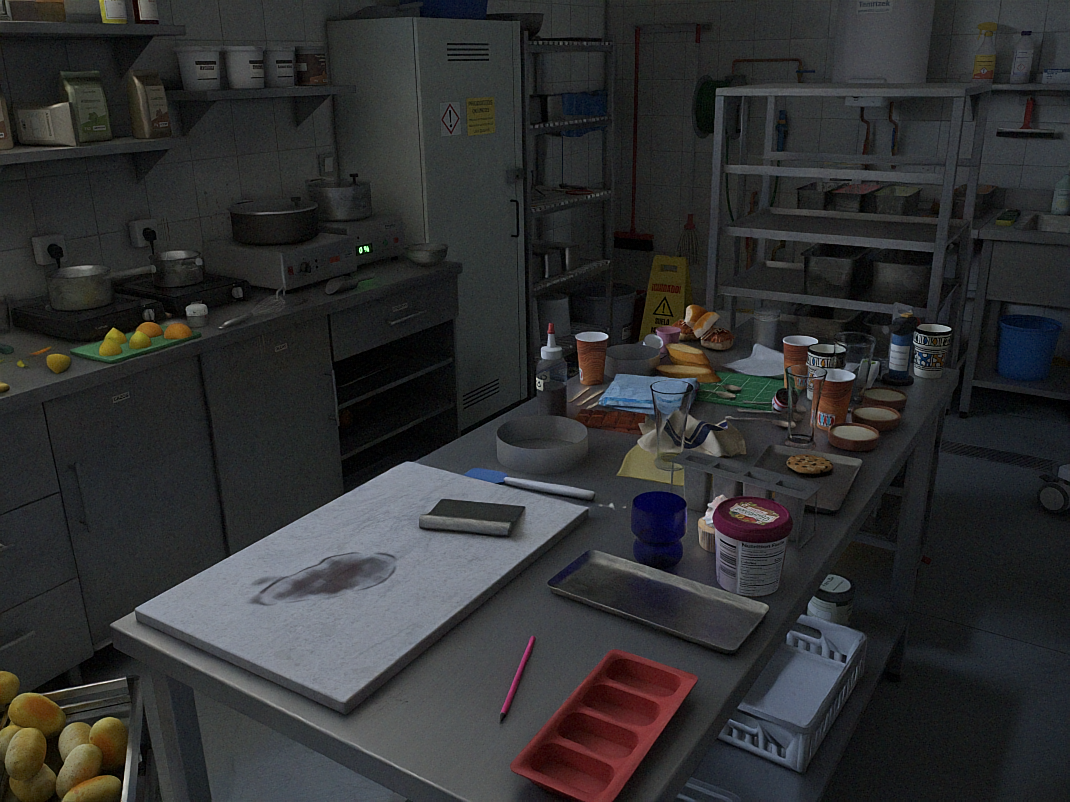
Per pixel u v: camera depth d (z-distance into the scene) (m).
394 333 3.421
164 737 1.388
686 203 5.629
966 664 2.663
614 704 1.130
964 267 2.707
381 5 4.015
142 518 2.673
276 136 3.665
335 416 3.187
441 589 1.351
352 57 3.750
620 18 5.515
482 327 4.237
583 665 1.209
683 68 5.396
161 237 3.313
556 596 1.366
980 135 2.585
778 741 1.963
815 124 5.085
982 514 3.528
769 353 2.400
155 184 3.257
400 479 1.710
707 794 1.905
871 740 2.374
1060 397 4.196
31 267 2.944
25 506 2.352
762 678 2.248
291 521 3.146
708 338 2.498
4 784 1.752
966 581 3.082
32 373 2.407
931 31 4.467
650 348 2.372
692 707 1.127
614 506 1.638
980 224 4.277
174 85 3.246
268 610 1.306
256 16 3.489
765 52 5.118
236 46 3.214
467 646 1.252
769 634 1.267
